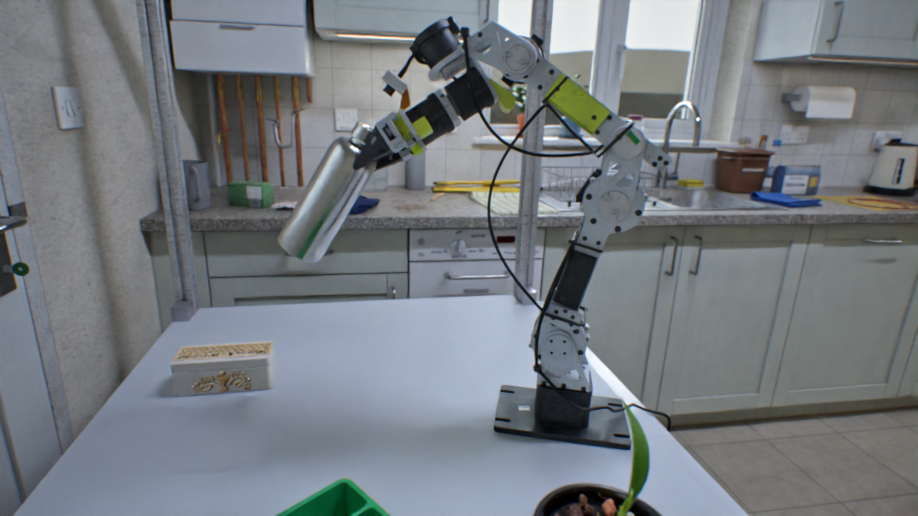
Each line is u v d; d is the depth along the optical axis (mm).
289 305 1266
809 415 2155
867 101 2357
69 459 711
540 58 673
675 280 1789
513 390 897
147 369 951
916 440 2008
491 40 676
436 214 1572
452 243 1604
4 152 889
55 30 1042
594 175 714
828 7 1866
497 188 1987
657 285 1790
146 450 734
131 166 1365
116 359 1266
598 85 2278
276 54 1614
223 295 1541
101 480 674
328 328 1144
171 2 1549
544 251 1680
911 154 2163
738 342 1918
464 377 955
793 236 1819
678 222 1682
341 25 1616
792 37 2001
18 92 928
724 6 2273
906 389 2121
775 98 2277
